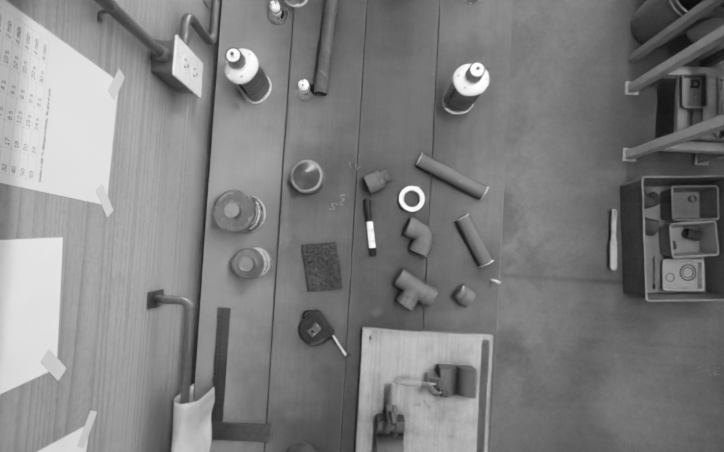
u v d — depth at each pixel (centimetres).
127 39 65.6
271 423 96.8
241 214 88.0
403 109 99.4
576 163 187.6
